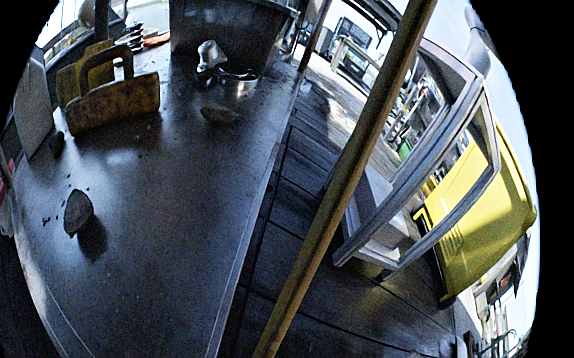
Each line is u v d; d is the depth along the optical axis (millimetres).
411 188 346
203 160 261
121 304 144
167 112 289
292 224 719
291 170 866
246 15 346
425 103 1369
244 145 307
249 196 259
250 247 615
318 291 629
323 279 658
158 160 234
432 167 282
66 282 115
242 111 359
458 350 769
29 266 73
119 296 146
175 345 152
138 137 240
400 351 636
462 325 1115
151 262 176
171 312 164
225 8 330
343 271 708
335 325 594
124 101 218
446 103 349
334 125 1387
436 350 737
